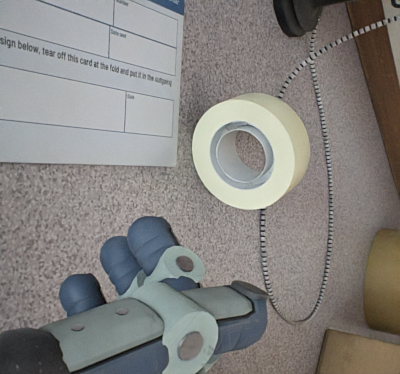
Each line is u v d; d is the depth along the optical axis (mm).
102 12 225
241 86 329
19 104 194
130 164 246
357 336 471
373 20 467
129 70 241
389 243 584
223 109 272
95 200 232
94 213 232
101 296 169
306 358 452
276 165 267
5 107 189
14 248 199
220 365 333
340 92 474
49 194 211
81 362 94
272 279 387
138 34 244
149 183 261
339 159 486
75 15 213
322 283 472
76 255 225
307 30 374
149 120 255
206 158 286
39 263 209
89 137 224
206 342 110
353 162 519
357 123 520
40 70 201
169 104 267
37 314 210
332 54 451
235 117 270
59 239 217
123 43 237
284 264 402
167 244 148
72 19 212
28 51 196
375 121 568
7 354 90
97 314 104
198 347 109
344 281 522
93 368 95
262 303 122
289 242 407
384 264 572
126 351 99
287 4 354
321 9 391
